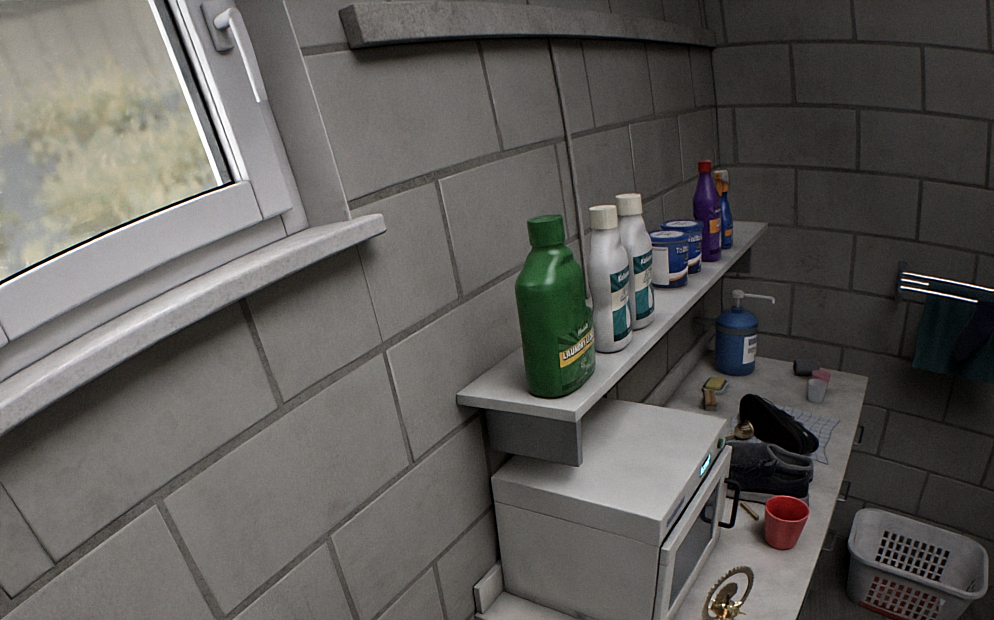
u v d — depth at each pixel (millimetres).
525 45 856
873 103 1123
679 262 1134
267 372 781
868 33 975
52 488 643
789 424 1380
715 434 1068
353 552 1018
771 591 1127
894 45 942
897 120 1101
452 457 1116
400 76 723
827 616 1974
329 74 653
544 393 940
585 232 1185
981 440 1493
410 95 748
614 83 1080
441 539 1181
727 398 1703
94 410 644
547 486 1104
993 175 966
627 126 1172
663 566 999
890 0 847
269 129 719
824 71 1168
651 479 1026
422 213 854
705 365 1897
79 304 644
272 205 750
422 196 841
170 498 753
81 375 581
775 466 1250
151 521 745
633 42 1081
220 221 712
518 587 1341
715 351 1814
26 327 611
